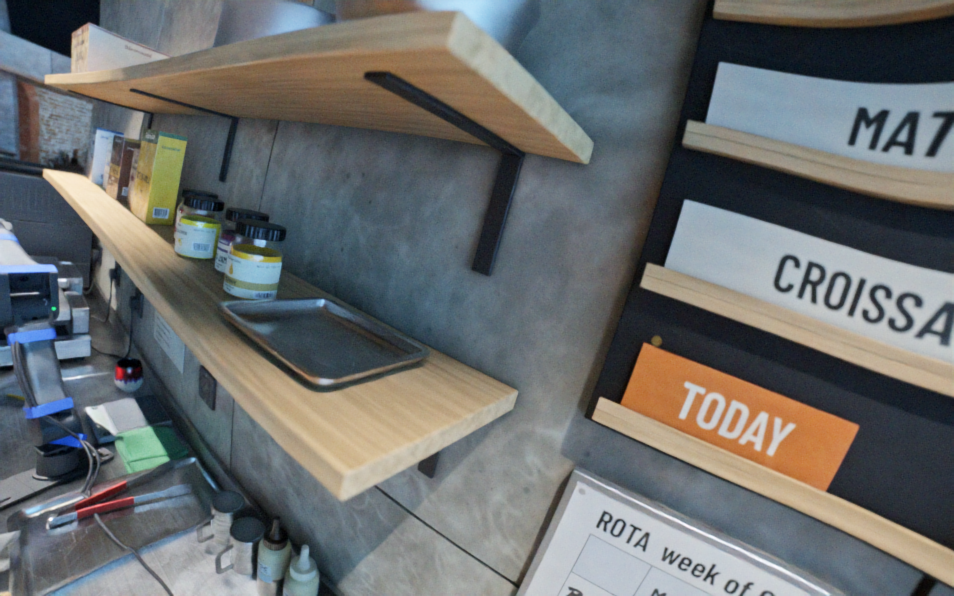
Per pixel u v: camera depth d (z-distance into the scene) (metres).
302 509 0.691
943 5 0.237
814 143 0.282
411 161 0.531
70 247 1.439
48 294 0.734
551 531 0.424
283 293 0.553
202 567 0.641
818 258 0.285
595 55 0.400
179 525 0.704
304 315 0.486
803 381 0.297
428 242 0.518
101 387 1.010
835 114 0.271
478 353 0.484
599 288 0.409
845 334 0.271
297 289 0.590
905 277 0.252
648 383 0.362
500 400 0.419
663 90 0.367
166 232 0.689
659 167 0.374
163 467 0.812
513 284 0.458
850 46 0.267
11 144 4.028
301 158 0.657
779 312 0.299
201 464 0.878
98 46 0.792
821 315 0.285
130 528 0.656
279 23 0.377
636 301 0.373
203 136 0.882
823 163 0.275
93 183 0.994
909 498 0.256
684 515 0.364
